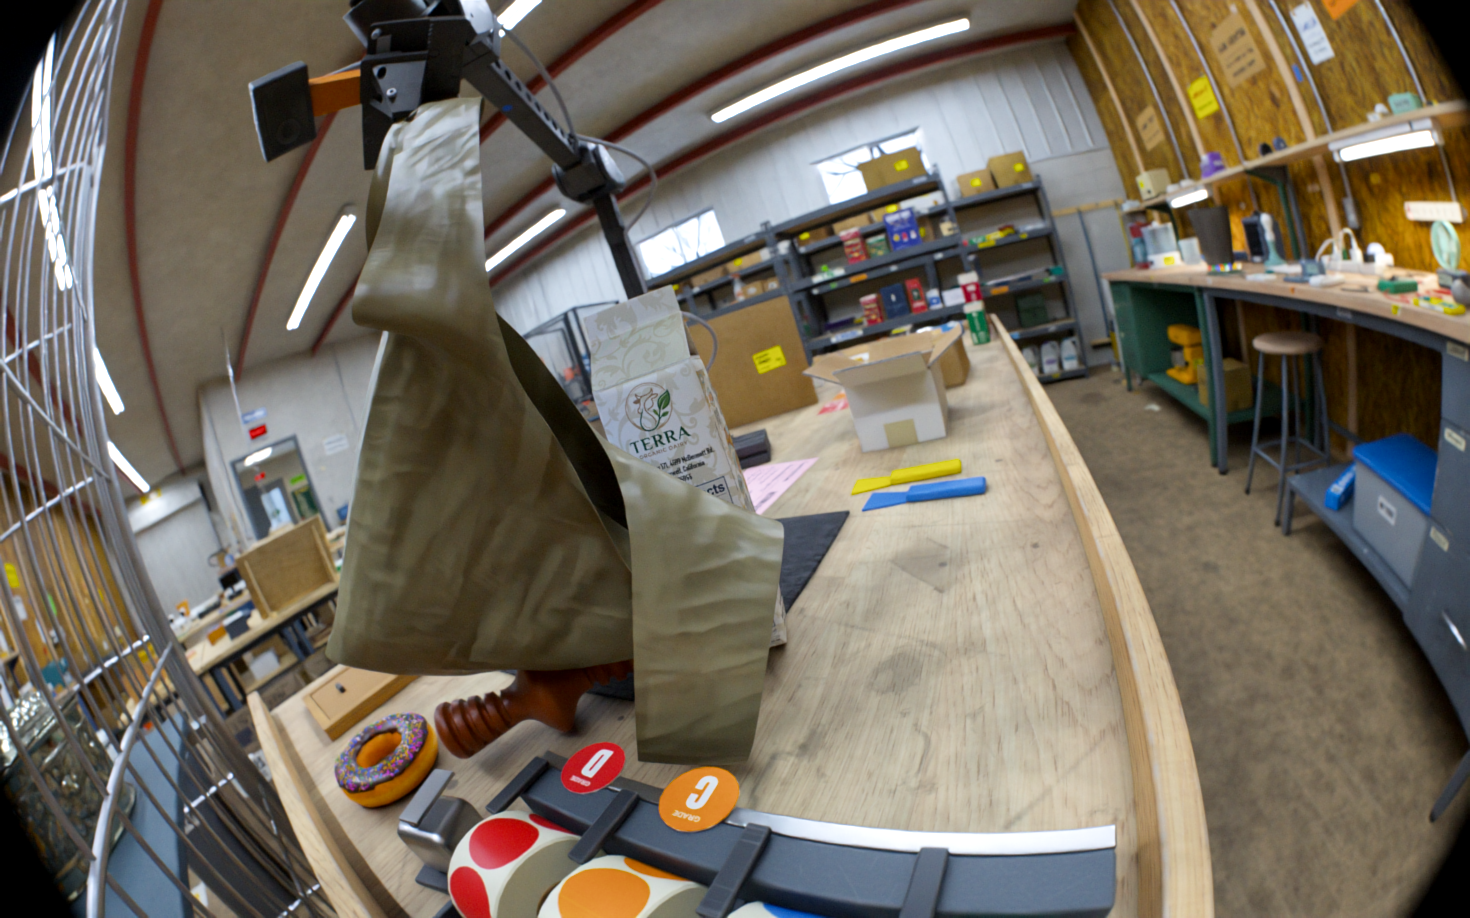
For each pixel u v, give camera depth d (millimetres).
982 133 3713
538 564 255
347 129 1882
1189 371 2115
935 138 3927
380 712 392
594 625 271
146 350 1980
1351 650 522
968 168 3910
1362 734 332
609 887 118
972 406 819
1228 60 993
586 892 115
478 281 188
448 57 212
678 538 203
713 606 198
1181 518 1478
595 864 131
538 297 6647
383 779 251
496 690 399
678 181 5179
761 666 199
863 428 753
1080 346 3645
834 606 388
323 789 269
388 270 171
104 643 1642
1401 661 339
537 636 266
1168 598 1165
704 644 199
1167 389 2229
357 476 223
